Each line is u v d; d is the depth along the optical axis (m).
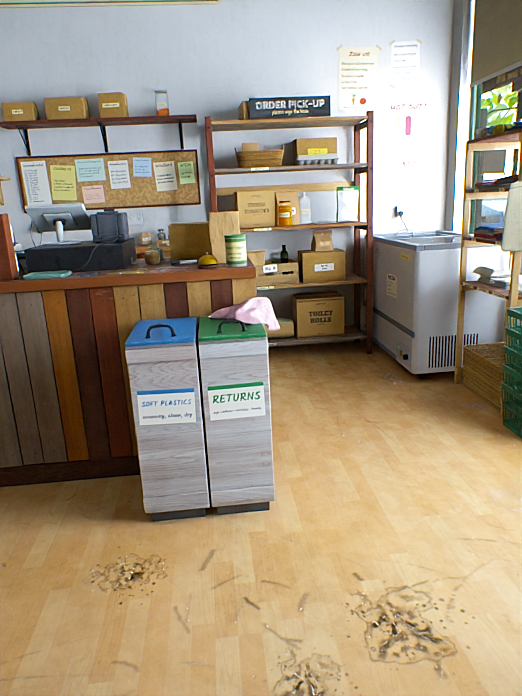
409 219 4.228
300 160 3.688
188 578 1.739
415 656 1.406
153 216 4.032
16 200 3.909
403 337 3.480
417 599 1.601
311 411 3.035
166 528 2.012
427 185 4.173
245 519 2.044
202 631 1.522
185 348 1.866
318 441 2.661
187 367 1.893
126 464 2.401
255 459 2.011
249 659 1.422
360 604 1.593
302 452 2.555
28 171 3.853
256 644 1.469
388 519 1.999
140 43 3.726
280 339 4.053
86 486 2.343
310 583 1.689
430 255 3.175
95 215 2.400
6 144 3.807
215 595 1.659
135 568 1.800
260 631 1.512
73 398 2.292
